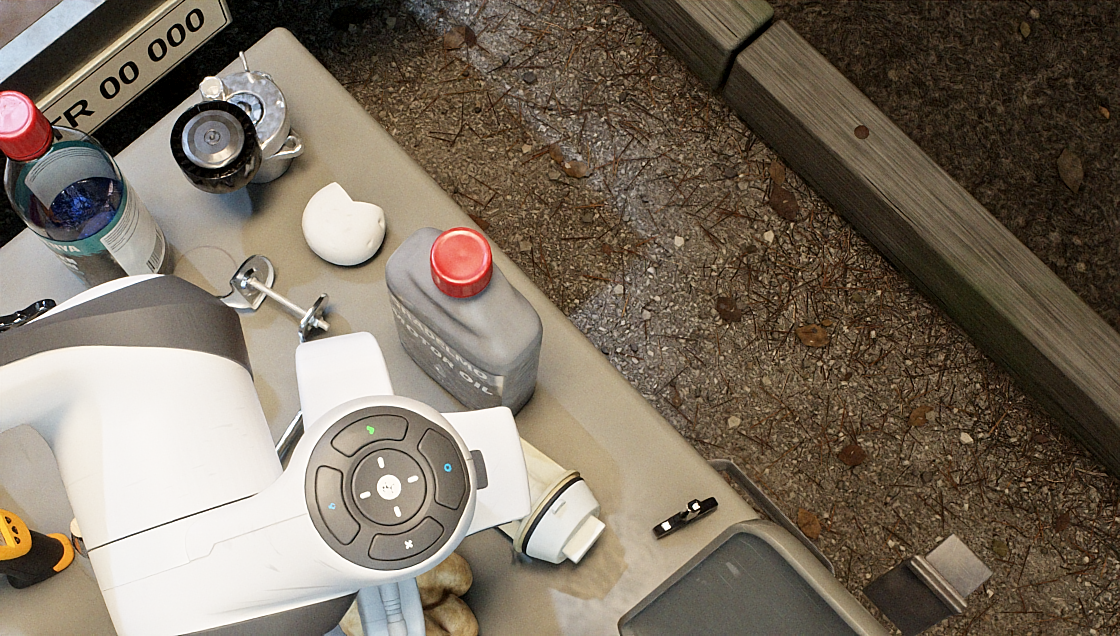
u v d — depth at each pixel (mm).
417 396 928
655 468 915
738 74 1702
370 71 1802
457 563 868
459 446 494
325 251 921
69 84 1189
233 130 865
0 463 922
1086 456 1675
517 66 1798
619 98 1783
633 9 1805
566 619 893
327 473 467
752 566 646
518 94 1788
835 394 1693
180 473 492
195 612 493
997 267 1612
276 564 482
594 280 1734
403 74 1801
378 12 1821
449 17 1815
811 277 1731
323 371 671
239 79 907
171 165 968
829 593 589
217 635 499
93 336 480
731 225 1748
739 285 1730
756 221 1748
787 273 1729
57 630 897
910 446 1681
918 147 1648
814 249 1739
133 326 488
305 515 468
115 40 1195
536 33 1811
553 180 1761
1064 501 1663
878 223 1688
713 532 905
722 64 1719
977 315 1654
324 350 676
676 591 729
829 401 1695
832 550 1654
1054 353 1589
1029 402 1691
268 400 929
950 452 1679
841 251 1735
